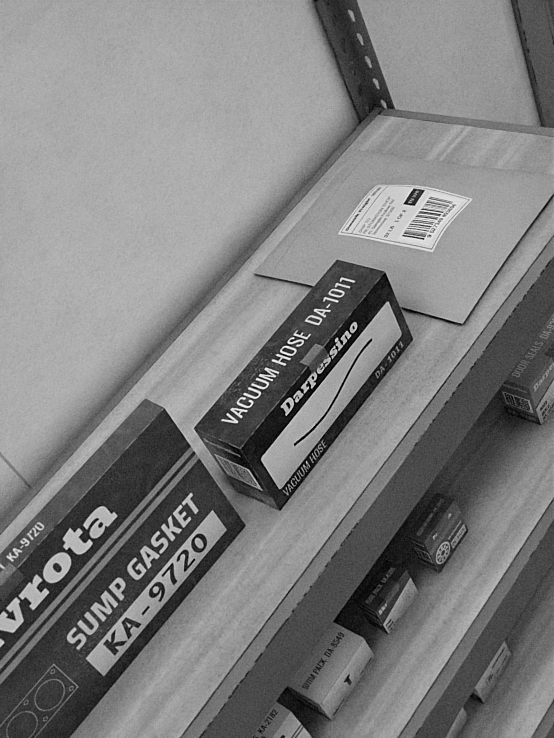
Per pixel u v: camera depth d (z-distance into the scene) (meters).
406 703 1.298
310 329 1.113
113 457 0.958
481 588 1.366
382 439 1.119
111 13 1.206
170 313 1.393
